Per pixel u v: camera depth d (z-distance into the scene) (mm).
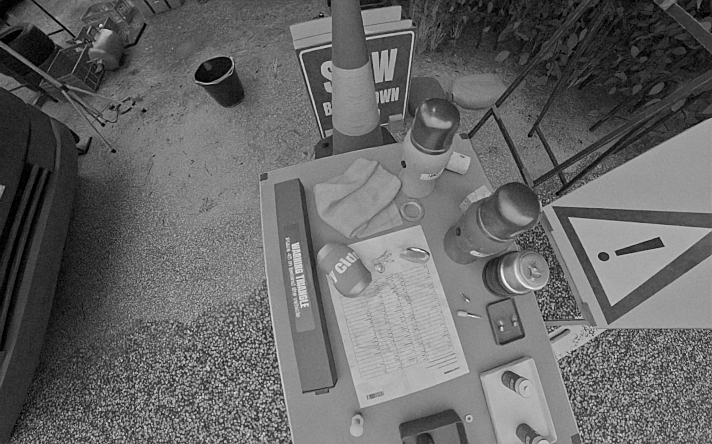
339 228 484
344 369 421
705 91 850
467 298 457
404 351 429
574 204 820
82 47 1803
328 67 968
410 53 1001
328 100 1140
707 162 459
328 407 399
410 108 1428
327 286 471
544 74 1647
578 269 844
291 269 435
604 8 654
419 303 456
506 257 406
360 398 403
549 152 1251
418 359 423
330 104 1167
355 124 741
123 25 2116
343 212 491
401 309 454
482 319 442
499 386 399
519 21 1248
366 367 421
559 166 867
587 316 822
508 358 417
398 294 463
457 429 377
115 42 1757
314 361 384
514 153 1089
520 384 347
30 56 1562
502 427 375
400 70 1078
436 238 497
